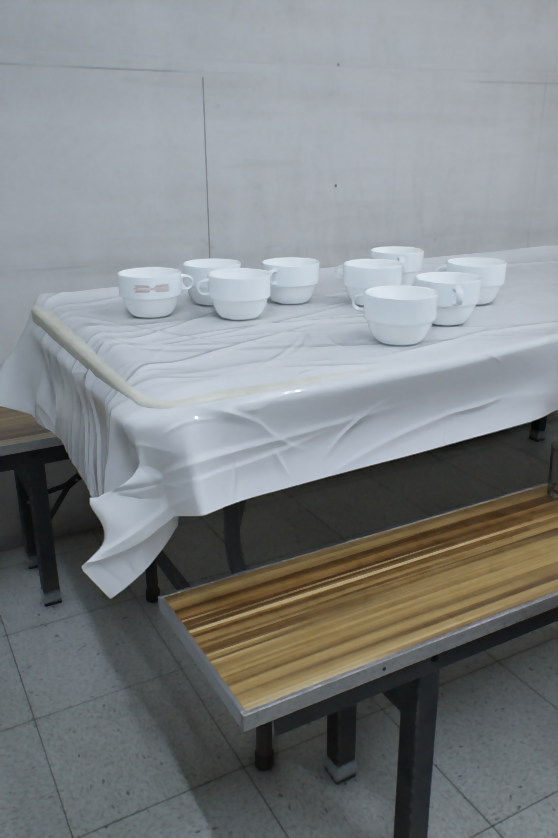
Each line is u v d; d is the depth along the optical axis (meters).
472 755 1.392
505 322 1.395
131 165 1.944
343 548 1.225
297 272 1.510
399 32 2.191
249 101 2.041
